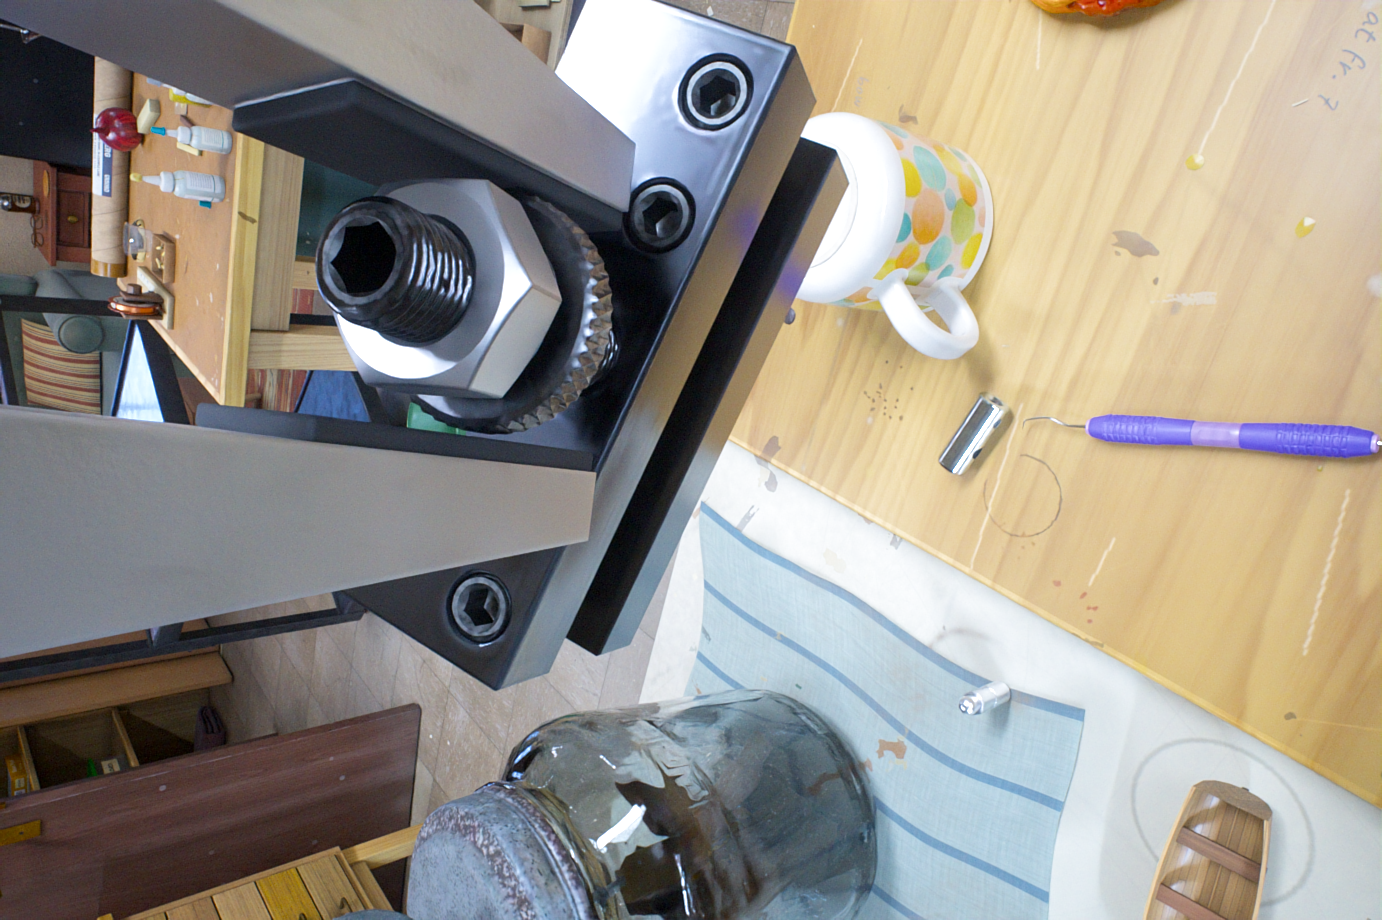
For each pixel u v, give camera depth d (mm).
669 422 127
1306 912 375
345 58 65
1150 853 420
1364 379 334
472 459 79
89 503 54
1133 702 421
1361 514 337
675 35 99
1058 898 454
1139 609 398
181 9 59
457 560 78
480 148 77
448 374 72
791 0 1536
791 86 98
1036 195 421
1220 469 371
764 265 124
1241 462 365
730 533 606
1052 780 450
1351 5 331
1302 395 349
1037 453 428
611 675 2011
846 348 505
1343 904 365
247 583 63
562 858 400
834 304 425
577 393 83
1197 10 368
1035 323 425
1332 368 341
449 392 75
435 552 76
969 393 452
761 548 584
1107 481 405
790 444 539
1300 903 376
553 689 2183
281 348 1541
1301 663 354
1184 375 379
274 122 73
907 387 478
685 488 129
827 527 547
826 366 516
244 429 72
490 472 81
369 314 66
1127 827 427
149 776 2215
